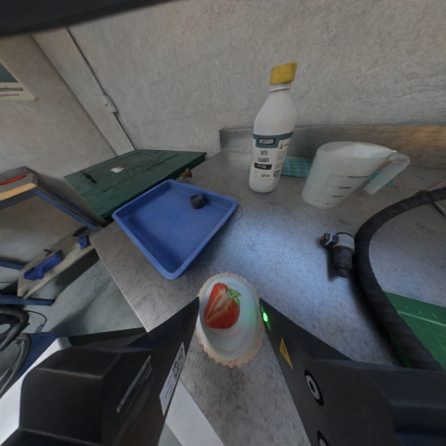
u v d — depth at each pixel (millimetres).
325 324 109
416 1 172
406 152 264
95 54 582
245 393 89
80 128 1090
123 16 402
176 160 547
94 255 1297
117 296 953
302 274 143
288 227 196
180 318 69
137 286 160
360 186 245
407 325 90
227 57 337
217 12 288
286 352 57
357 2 196
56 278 1148
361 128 279
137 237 197
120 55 513
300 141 365
